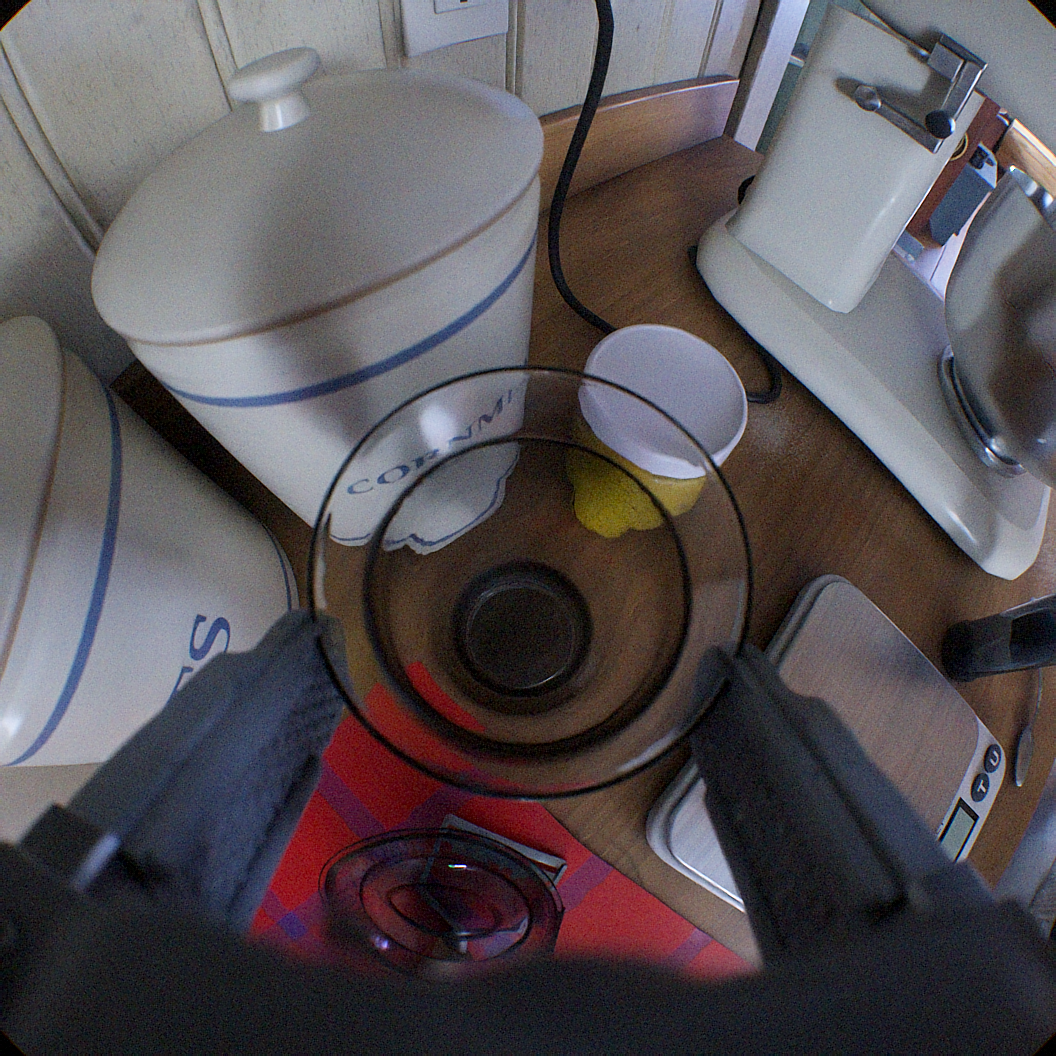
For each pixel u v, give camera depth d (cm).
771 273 27.0
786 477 26.5
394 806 20.3
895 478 27.0
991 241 14.8
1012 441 18.7
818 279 25.6
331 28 12.6
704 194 35.4
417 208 8.7
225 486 25.1
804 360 26.2
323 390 11.0
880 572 24.9
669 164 36.8
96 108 8.1
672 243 32.5
